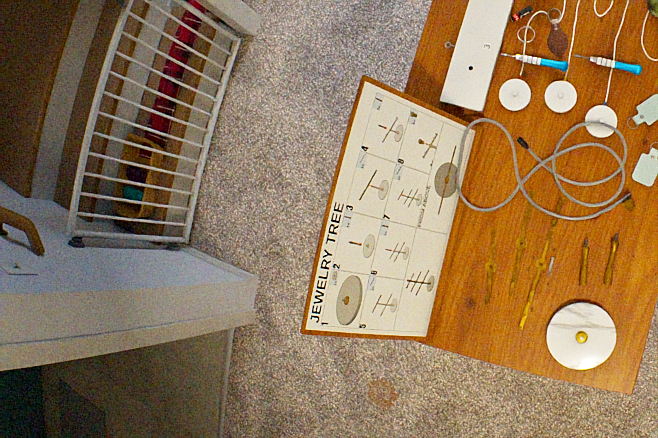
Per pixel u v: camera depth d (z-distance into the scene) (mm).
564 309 1117
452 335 1122
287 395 1895
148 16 1798
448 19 1227
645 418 1900
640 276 1144
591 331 1109
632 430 1893
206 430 1854
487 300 1130
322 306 895
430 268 1107
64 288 924
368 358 1927
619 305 1134
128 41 1705
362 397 1902
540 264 1147
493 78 1206
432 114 1072
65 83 1599
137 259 1484
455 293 1136
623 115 1195
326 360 1922
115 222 1793
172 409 1862
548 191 1170
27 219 993
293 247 1988
